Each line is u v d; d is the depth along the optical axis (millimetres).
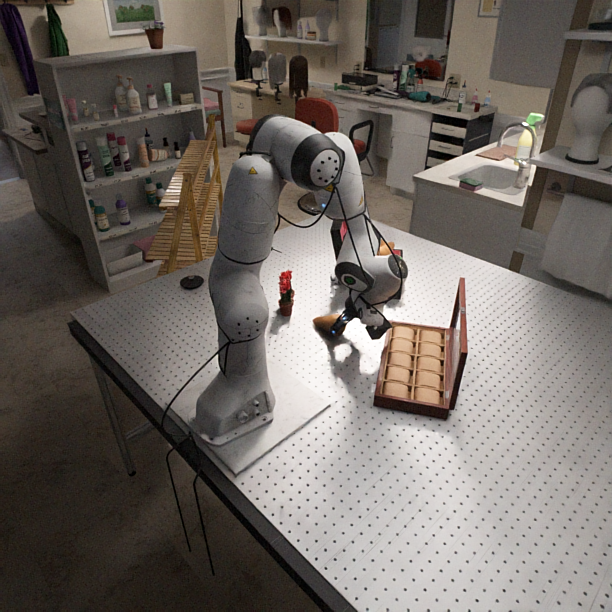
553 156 1805
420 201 2528
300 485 1047
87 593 1649
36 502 1945
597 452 1111
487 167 2639
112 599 1632
